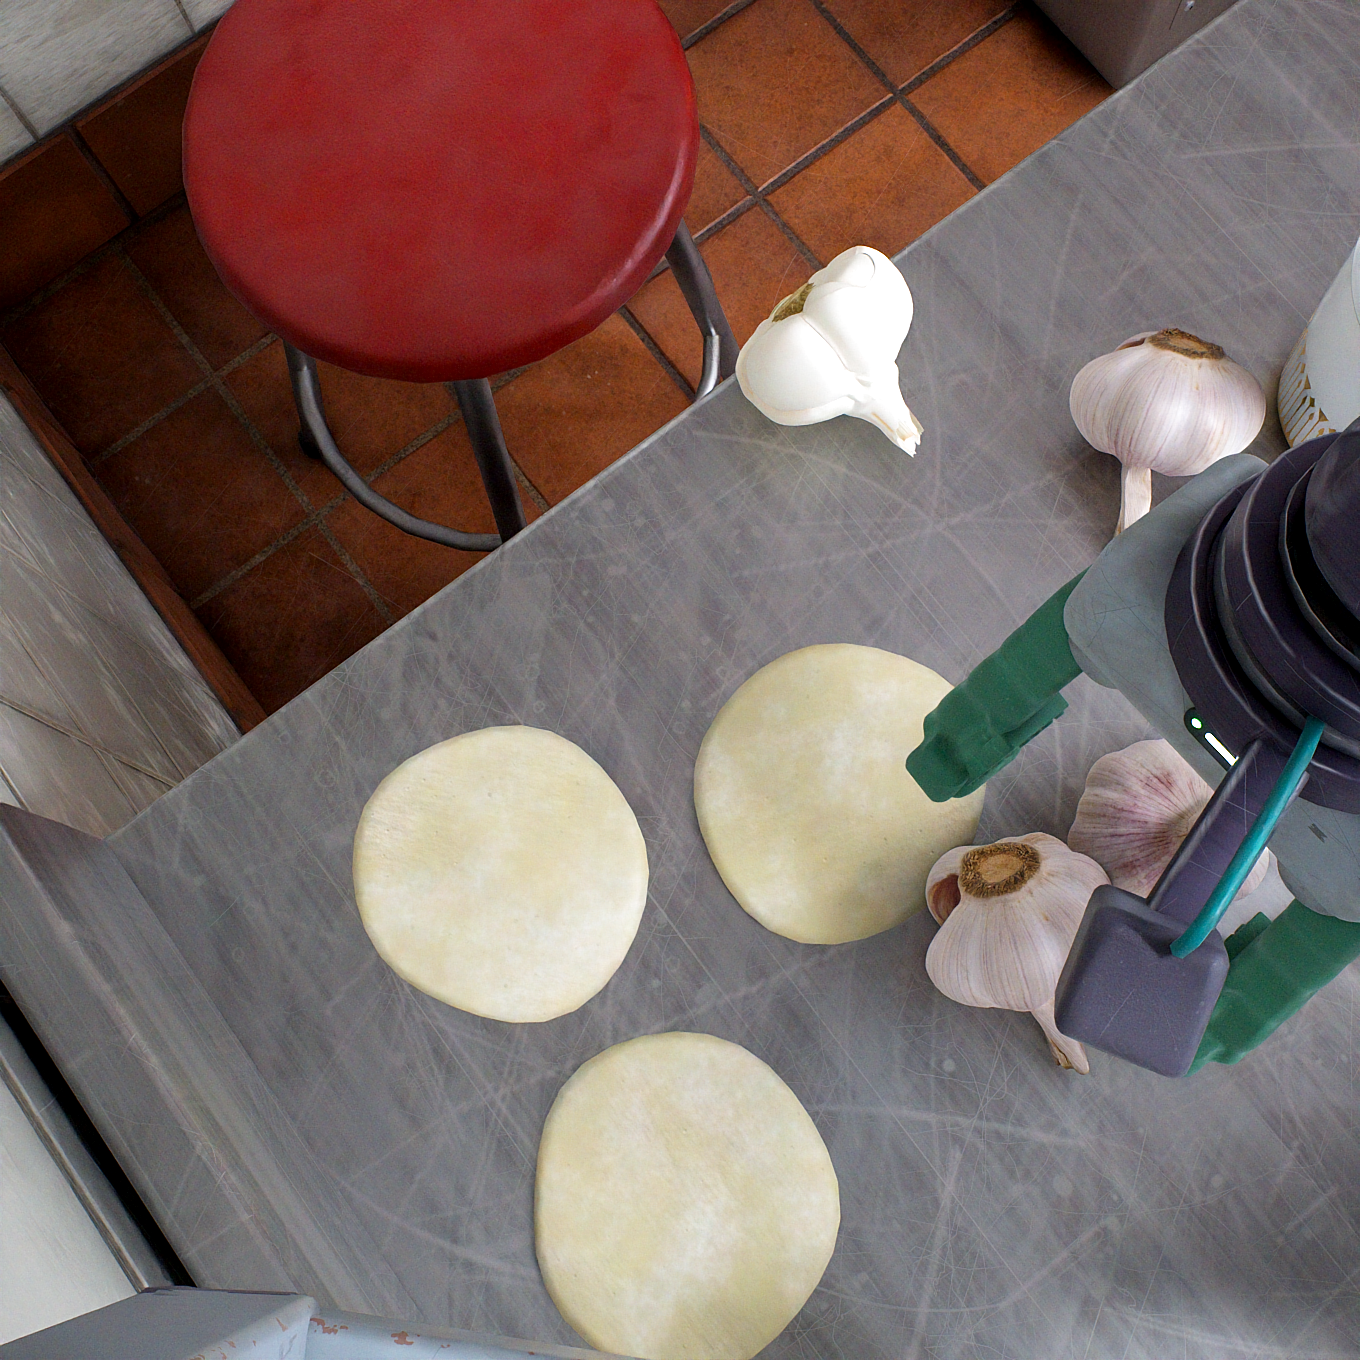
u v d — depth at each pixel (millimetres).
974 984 460
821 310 491
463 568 1397
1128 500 518
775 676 521
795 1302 479
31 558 920
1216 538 316
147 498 1421
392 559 1401
